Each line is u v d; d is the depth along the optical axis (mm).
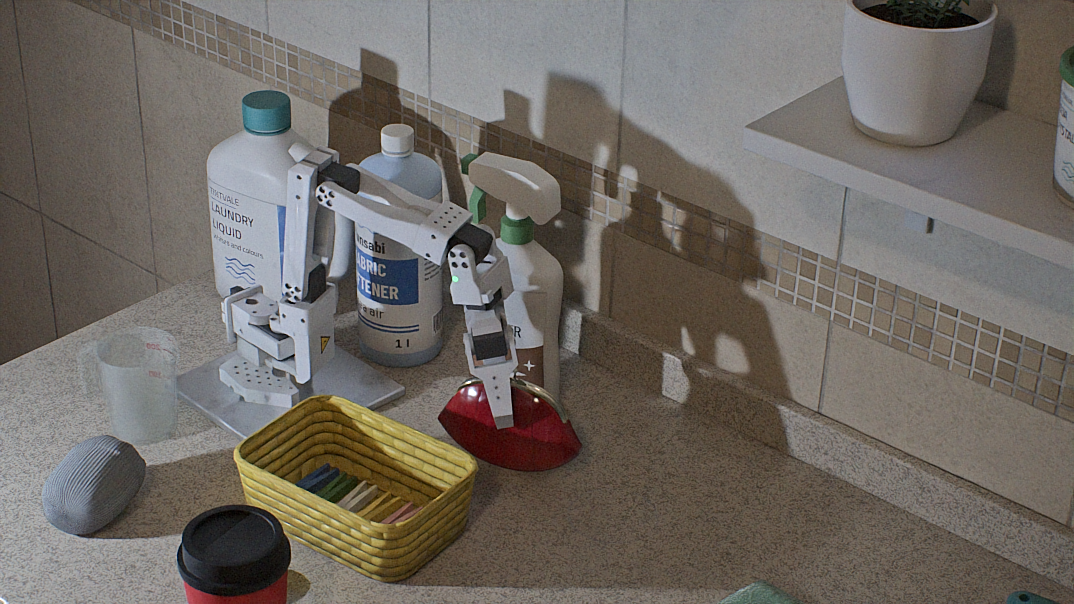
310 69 1980
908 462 1601
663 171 1685
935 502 1593
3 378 1778
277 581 1373
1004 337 1498
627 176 1719
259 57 2033
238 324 1753
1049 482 1523
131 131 2267
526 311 1676
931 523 1607
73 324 2554
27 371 1790
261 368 1758
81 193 2405
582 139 1740
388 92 1907
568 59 1713
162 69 2170
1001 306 1489
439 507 1514
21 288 2617
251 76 2057
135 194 2316
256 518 1396
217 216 1859
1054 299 1452
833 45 1503
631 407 1757
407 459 1609
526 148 1798
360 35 1902
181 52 2131
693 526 1596
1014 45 1390
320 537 1532
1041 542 1531
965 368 1537
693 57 1609
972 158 1336
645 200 1715
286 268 1656
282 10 1974
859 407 1633
